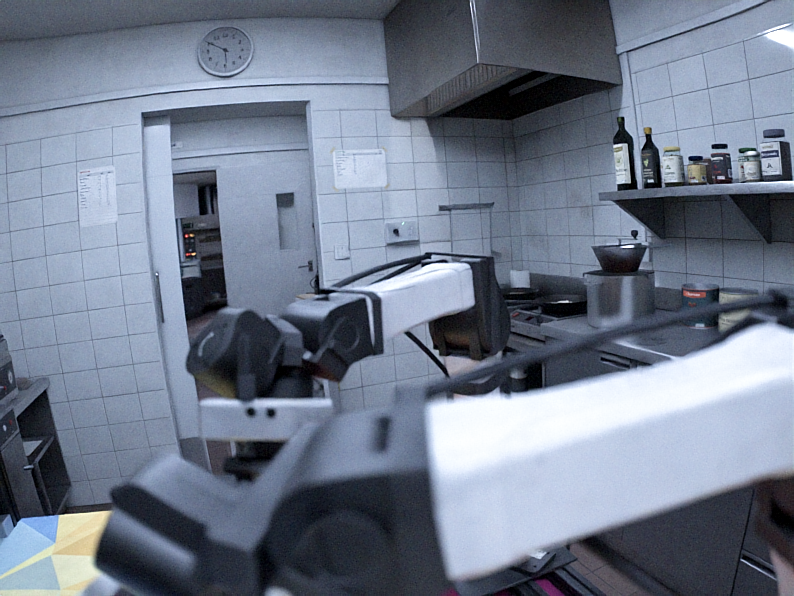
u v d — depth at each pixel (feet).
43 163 7.029
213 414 1.062
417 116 9.205
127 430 8.028
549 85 8.566
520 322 7.547
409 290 1.798
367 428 0.688
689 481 0.576
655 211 6.617
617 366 5.503
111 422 7.913
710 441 0.567
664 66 6.096
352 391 9.414
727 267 5.762
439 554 0.560
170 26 7.487
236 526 0.612
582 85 7.757
